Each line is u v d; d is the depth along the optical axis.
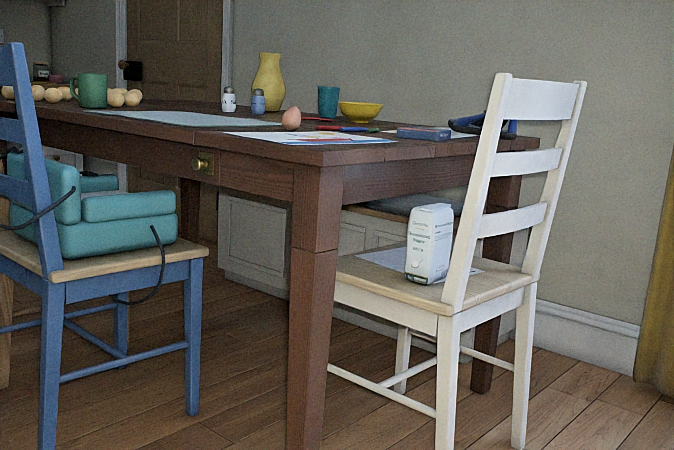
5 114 2.020
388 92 2.600
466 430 1.719
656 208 2.019
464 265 1.275
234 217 2.727
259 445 1.587
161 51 3.502
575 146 2.154
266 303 2.578
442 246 1.419
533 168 1.356
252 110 2.045
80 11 3.958
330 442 1.620
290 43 2.901
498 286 1.446
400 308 1.393
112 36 3.776
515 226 1.382
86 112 1.651
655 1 1.946
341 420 1.728
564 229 2.213
